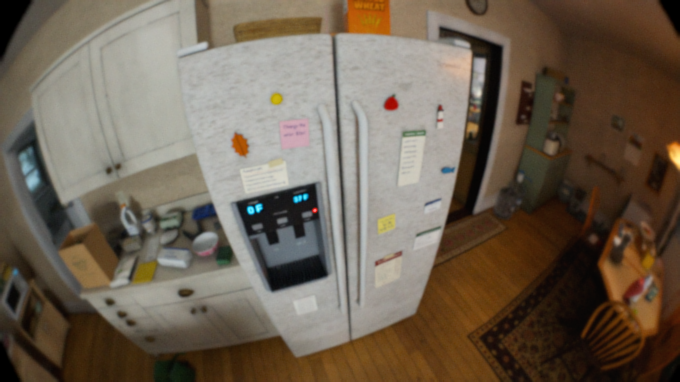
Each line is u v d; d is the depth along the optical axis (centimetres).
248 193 61.9
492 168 235.8
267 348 141.7
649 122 88.9
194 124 46.8
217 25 88.0
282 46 45.5
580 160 236.4
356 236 86.2
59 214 129.2
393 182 79.3
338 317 114.1
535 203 243.9
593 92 175.9
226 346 139.1
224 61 42.3
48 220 118.5
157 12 51.6
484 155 226.6
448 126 75.6
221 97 46.5
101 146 67.3
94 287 70.8
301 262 97.3
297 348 120.0
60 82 36.5
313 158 64.0
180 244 106.6
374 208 82.2
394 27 122.3
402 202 86.0
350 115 61.3
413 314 163.2
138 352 113.7
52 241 88.6
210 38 90.5
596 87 167.0
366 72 56.2
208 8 80.0
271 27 59.6
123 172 79.4
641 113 99.8
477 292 171.8
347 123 62.2
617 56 104.0
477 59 707.3
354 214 80.2
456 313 158.4
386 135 68.7
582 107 205.8
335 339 128.9
